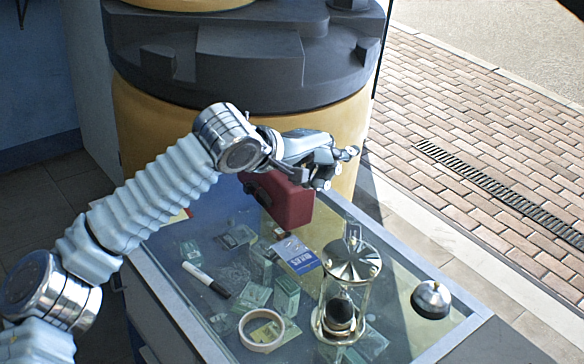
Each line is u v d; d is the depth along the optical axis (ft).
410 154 10.688
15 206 8.411
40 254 1.982
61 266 1.959
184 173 1.987
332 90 5.168
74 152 9.752
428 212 9.189
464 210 9.334
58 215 8.337
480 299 7.645
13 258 7.506
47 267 1.909
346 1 5.760
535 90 13.761
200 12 5.105
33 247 7.723
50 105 9.040
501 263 8.296
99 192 8.880
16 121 8.781
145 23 5.042
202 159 2.000
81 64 8.273
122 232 2.006
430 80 13.676
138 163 5.799
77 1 7.444
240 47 4.747
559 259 8.484
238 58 4.587
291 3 5.607
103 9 5.106
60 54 8.678
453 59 14.971
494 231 8.932
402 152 10.722
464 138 11.390
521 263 8.339
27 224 8.105
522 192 9.927
